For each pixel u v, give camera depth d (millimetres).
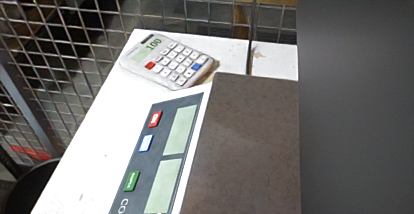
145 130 446
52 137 1193
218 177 326
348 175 72
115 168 461
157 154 402
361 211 63
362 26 58
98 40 2156
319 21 103
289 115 378
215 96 399
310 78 130
